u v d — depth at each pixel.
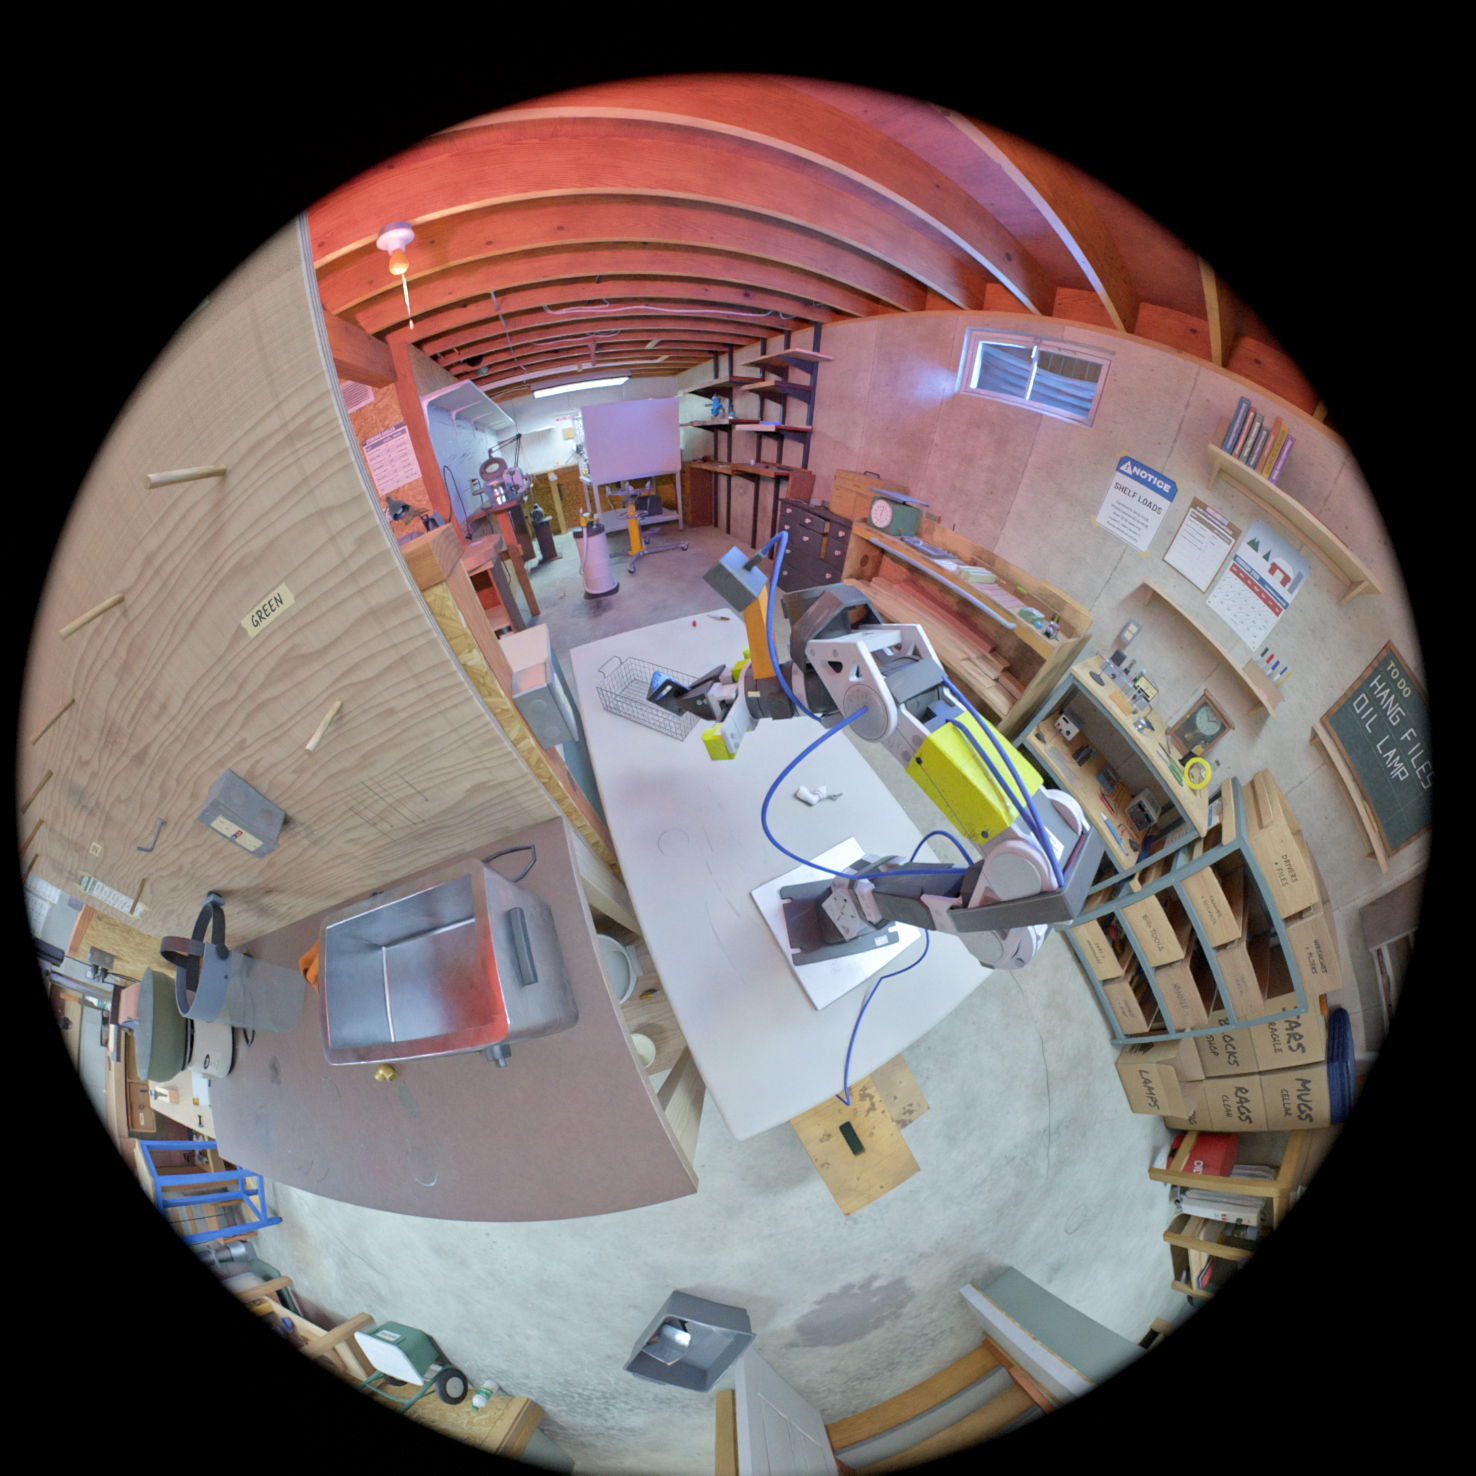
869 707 0.217
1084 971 0.939
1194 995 0.364
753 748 0.702
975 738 0.183
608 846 0.708
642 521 3.480
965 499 1.199
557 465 3.379
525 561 3.484
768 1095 0.357
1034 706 1.269
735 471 2.528
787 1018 0.422
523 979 0.252
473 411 1.320
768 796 0.256
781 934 0.483
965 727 0.188
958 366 0.693
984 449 0.927
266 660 0.122
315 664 0.161
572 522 4.270
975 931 0.193
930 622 1.423
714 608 2.461
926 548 1.268
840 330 0.983
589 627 2.335
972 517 1.226
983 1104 0.720
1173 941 0.507
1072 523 0.773
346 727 0.219
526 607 2.633
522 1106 0.262
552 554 3.340
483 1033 0.189
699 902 0.524
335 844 0.297
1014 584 1.033
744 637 0.940
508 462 3.045
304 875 0.289
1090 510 0.663
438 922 0.308
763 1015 0.426
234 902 0.203
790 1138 0.748
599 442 2.472
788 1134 0.757
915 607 1.478
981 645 1.298
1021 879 0.149
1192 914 0.438
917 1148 0.669
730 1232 0.527
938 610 1.446
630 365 2.184
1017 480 0.888
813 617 0.241
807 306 0.872
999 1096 0.724
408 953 0.294
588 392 2.687
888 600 1.535
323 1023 0.151
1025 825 0.158
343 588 0.141
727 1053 0.394
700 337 1.462
